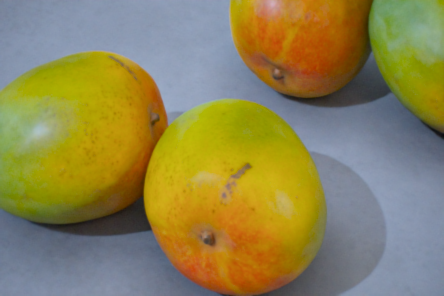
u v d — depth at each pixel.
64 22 1.073
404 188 0.910
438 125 0.913
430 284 0.833
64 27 1.067
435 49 0.880
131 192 0.828
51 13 1.083
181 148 0.770
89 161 0.795
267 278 0.763
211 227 0.755
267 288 0.774
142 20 1.078
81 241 0.858
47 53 1.035
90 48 1.043
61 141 0.791
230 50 1.045
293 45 0.916
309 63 0.925
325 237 0.867
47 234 0.863
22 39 1.051
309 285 0.830
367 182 0.915
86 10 1.088
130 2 1.100
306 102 0.990
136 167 0.816
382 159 0.936
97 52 0.843
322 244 0.862
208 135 0.769
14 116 0.804
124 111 0.806
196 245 0.765
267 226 0.746
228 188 0.747
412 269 0.844
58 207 0.811
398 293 0.826
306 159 0.787
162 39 1.056
